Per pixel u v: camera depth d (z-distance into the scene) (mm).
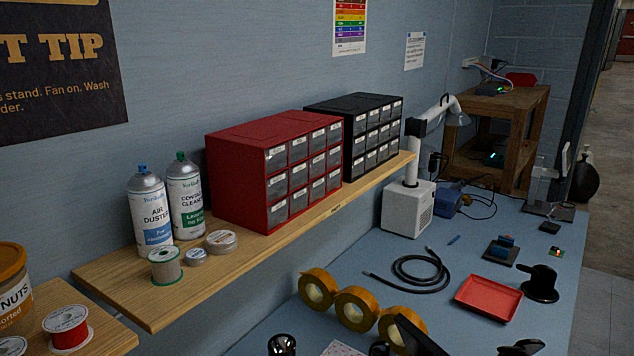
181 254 794
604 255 3195
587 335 2388
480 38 2649
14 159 635
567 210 1809
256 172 818
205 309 1061
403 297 1380
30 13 610
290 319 1277
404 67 1763
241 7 942
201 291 687
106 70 719
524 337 1212
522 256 1622
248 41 982
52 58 646
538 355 1148
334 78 1329
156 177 747
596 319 2515
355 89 1457
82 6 666
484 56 2777
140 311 641
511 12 2831
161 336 957
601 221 3727
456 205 1923
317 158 966
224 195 897
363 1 1372
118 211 797
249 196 852
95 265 759
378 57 1548
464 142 2892
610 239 3426
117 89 742
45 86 646
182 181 791
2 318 550
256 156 804
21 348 518
